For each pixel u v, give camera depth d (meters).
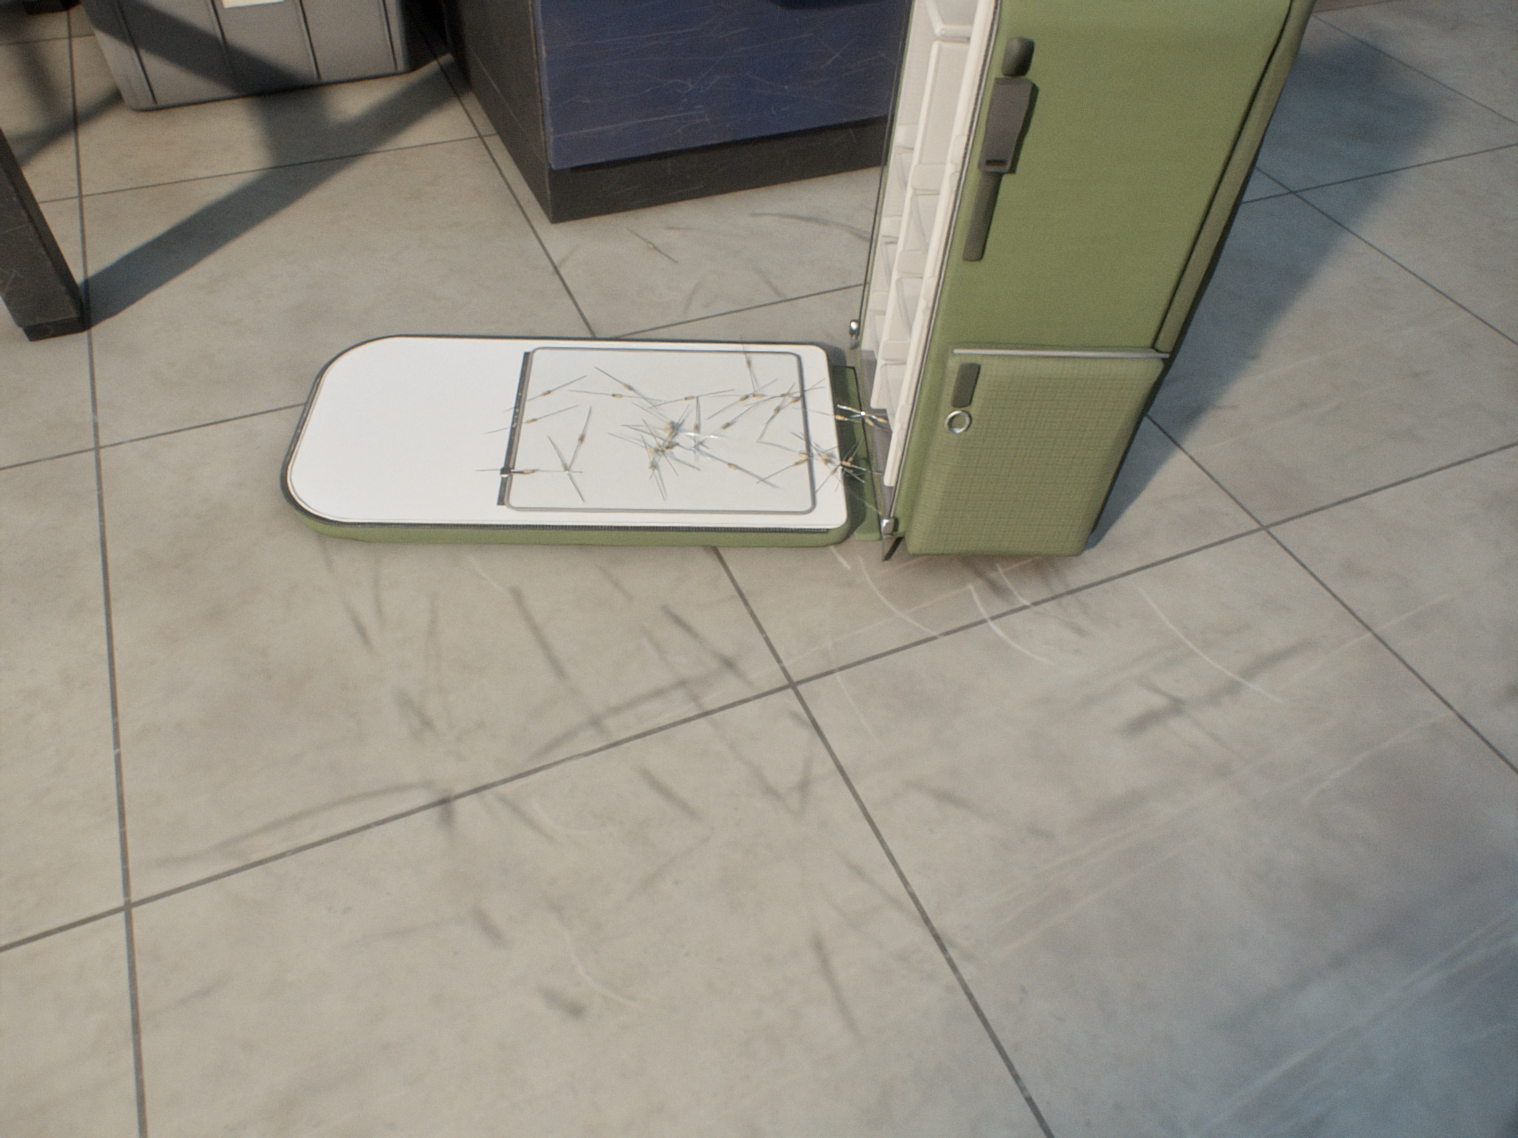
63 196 0.855
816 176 0.931
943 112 0.553
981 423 0.538
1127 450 0.584
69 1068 0.425
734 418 0.686
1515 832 0.529
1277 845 0.517
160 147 0.914
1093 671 0.583
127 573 0.597
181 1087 0.422
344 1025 0.441
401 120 0.967
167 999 0.445
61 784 0.508
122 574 0.596
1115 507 0.671
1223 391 0.756
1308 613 0.619
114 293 0.771
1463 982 0.476
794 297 0.809
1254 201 0.941
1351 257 0.886
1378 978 0.476
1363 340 0.806
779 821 0.513
